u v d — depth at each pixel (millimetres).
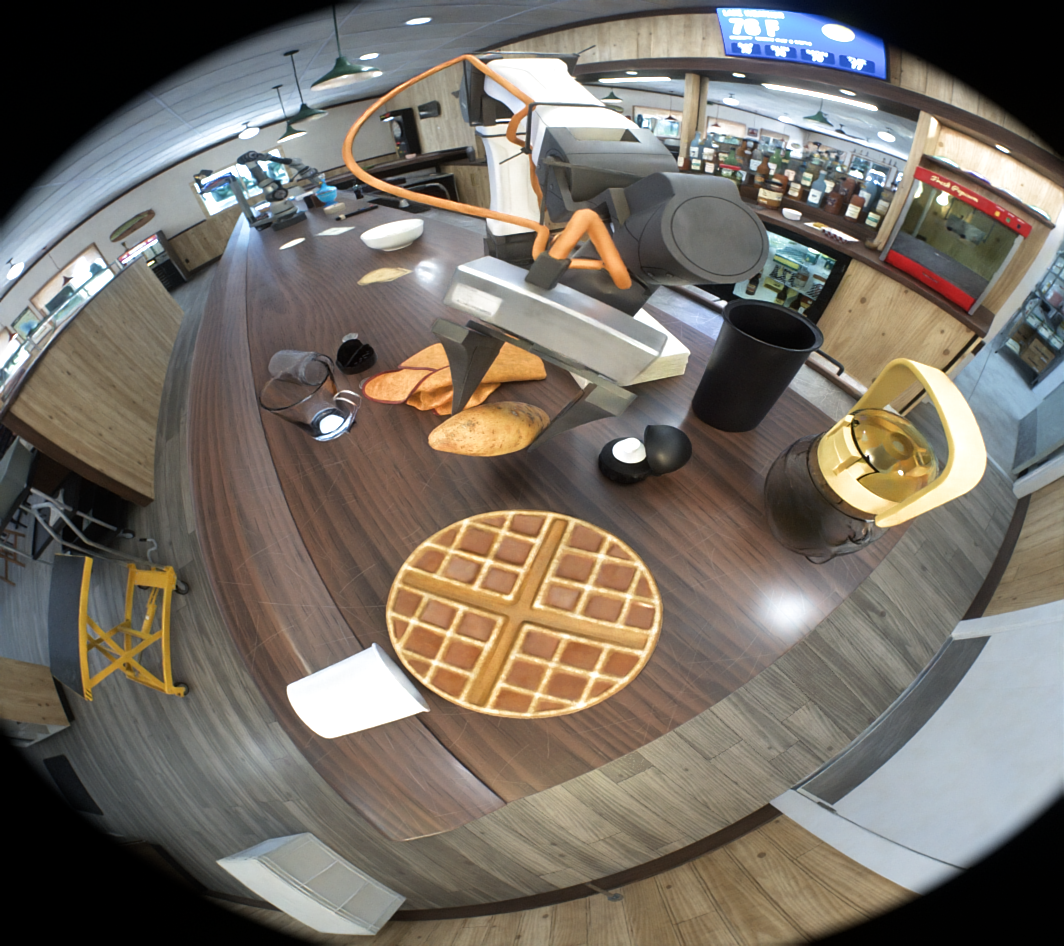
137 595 1242
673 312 556
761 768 886
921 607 1159
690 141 1483
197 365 477
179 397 2050
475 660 218
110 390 1413
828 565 309
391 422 413
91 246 1916
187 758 765
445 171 2953
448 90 2070
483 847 720
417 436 401
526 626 229
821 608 287
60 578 663
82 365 1116
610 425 400
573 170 145
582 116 132
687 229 125
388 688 207
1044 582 720
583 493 359
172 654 1094
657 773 923
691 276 144
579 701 200
